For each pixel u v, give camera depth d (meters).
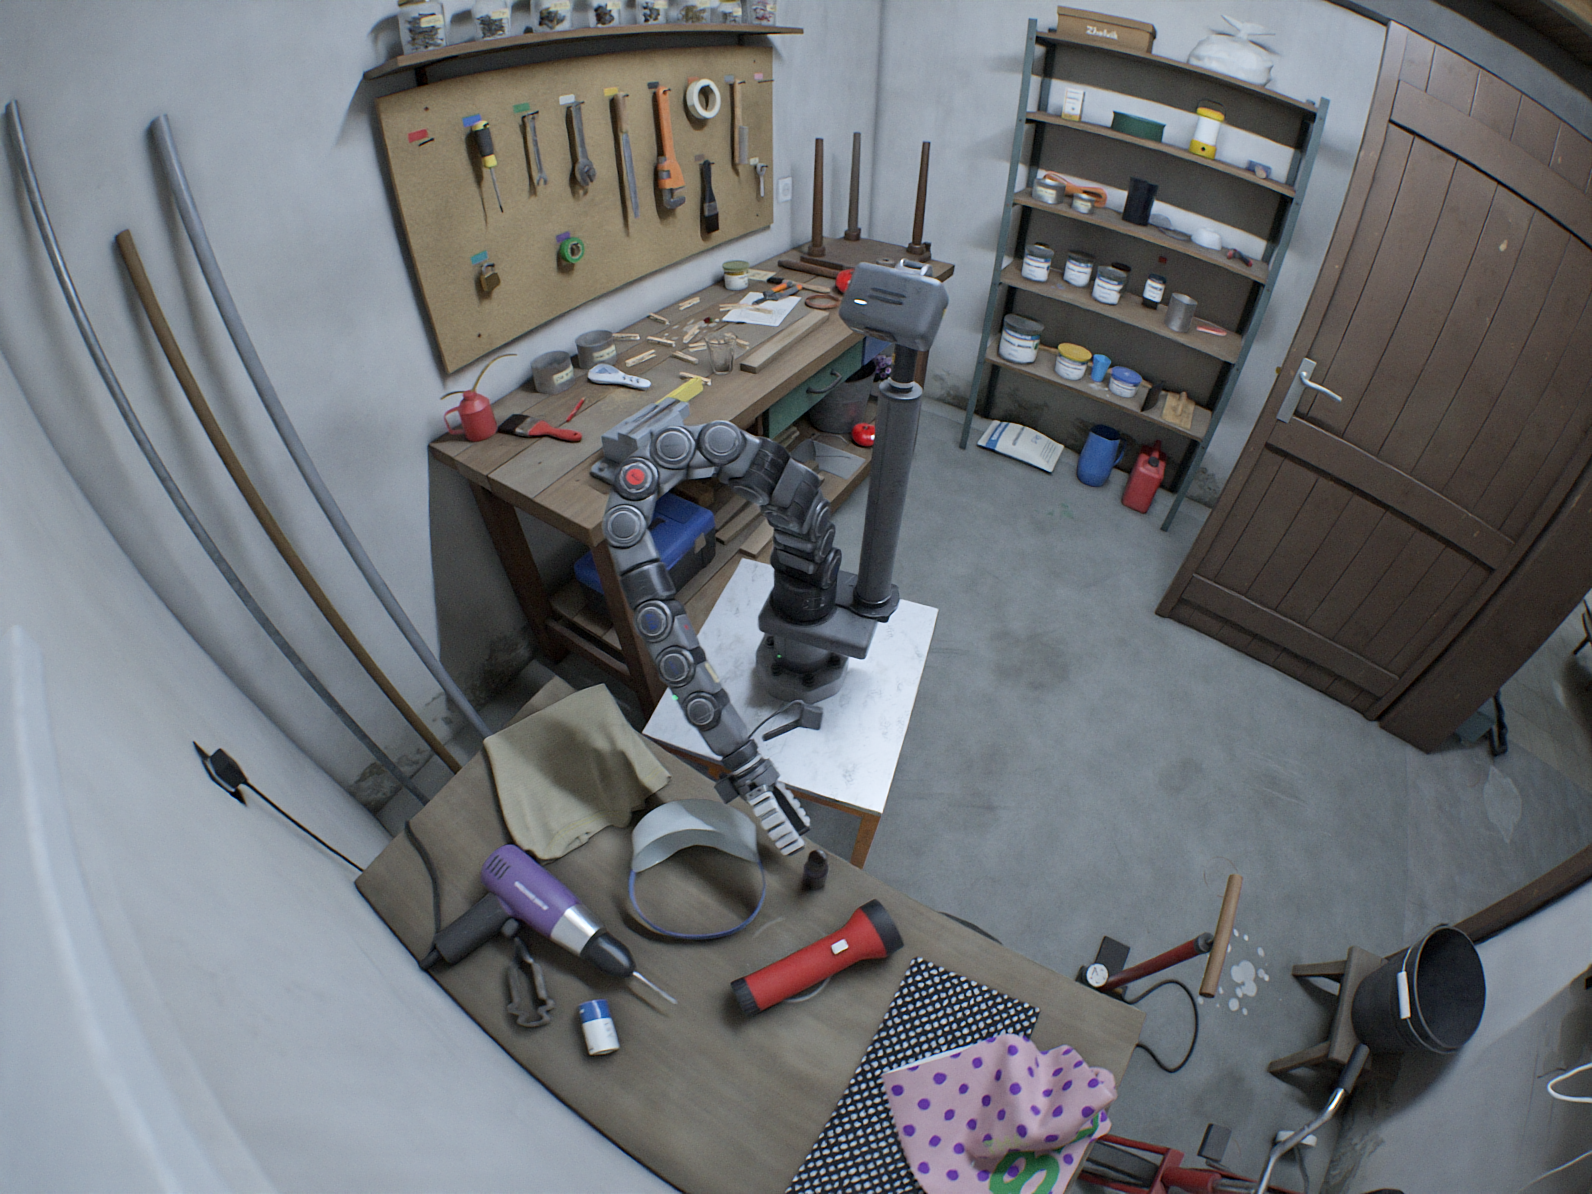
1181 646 1.975
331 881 0.616
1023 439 2.668
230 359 0.816
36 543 0.342
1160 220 1.821
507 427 1.296
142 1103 0.079
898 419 0.726
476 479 1.241
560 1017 0.605
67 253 0.463
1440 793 1.469
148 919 0.203
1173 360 2.221
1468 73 0.536
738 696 1.089
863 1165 0.496
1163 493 2.572
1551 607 1.026
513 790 0.792
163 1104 0.087
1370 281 1.038
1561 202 0.528
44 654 0.263
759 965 0.660
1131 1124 1.008
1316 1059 0.909
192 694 0.647
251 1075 0.180
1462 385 0.996
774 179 1.909
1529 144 0.520
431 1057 0.398
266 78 0.605
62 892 0.114
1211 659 1.933
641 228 1.505
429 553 1.427
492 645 1.752
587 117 1.181
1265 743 1.691
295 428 0.993
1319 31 1.068
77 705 0.279
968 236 2.393
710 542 1.880
